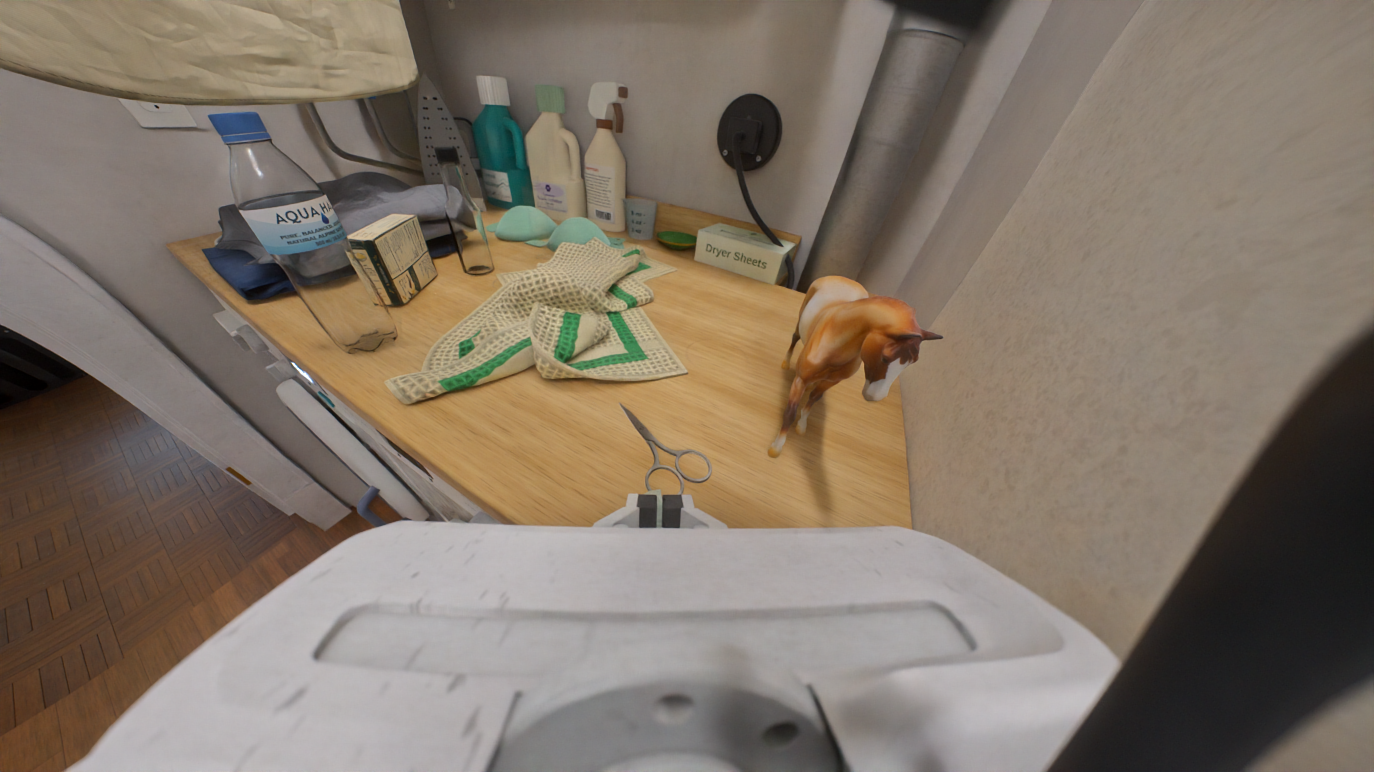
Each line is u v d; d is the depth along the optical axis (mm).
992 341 229
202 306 557
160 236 472
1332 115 80
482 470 226
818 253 545
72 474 926
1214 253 95
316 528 955
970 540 173
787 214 606
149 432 1098
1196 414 88
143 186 435
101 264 427
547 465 237
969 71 381
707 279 556
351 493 996
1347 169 74
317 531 948
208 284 401
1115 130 162
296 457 831
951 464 221
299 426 800
